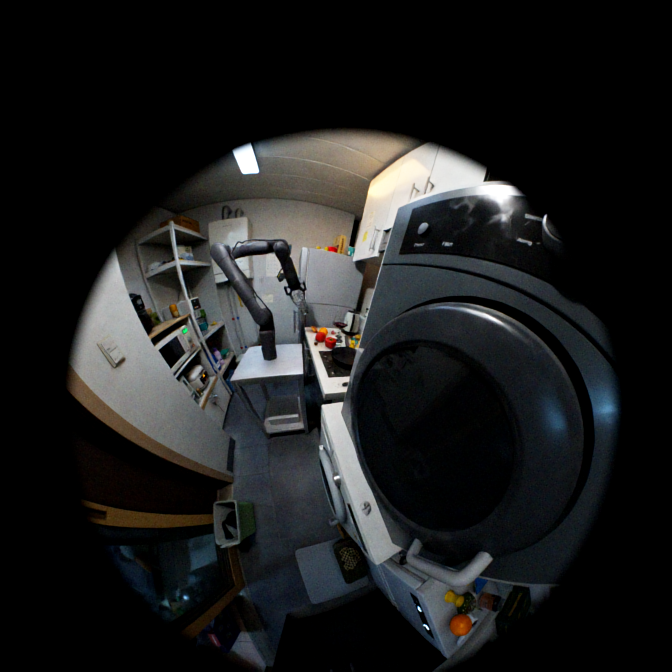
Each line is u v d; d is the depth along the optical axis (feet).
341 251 2.562
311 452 3.970
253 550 1.827
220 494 2.413
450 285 0.246
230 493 2.538
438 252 0.214
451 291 0.253
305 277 2.479
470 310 0.185
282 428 3.770
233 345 4.773
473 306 0.181
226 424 3.794
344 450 1.387
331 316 3.675
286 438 4.080
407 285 0.394
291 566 1.820
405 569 0.946
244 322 4.246
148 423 0.743
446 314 0.243
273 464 3.444
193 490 1.610
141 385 0.632
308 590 1.460
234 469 2.994
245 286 1.246
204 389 2.957
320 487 3.339
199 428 1.948
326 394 1.816
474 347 0.203
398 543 0.686
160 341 1.095
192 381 2.457
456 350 0.248
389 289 0.492
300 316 3.352
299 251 2.849
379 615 0.778
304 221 1.940
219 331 3.948
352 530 1.325
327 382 1.965
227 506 2.017
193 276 1.768
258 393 5.028
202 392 2.830
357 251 1.974
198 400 2.621
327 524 2.717
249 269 2.454
